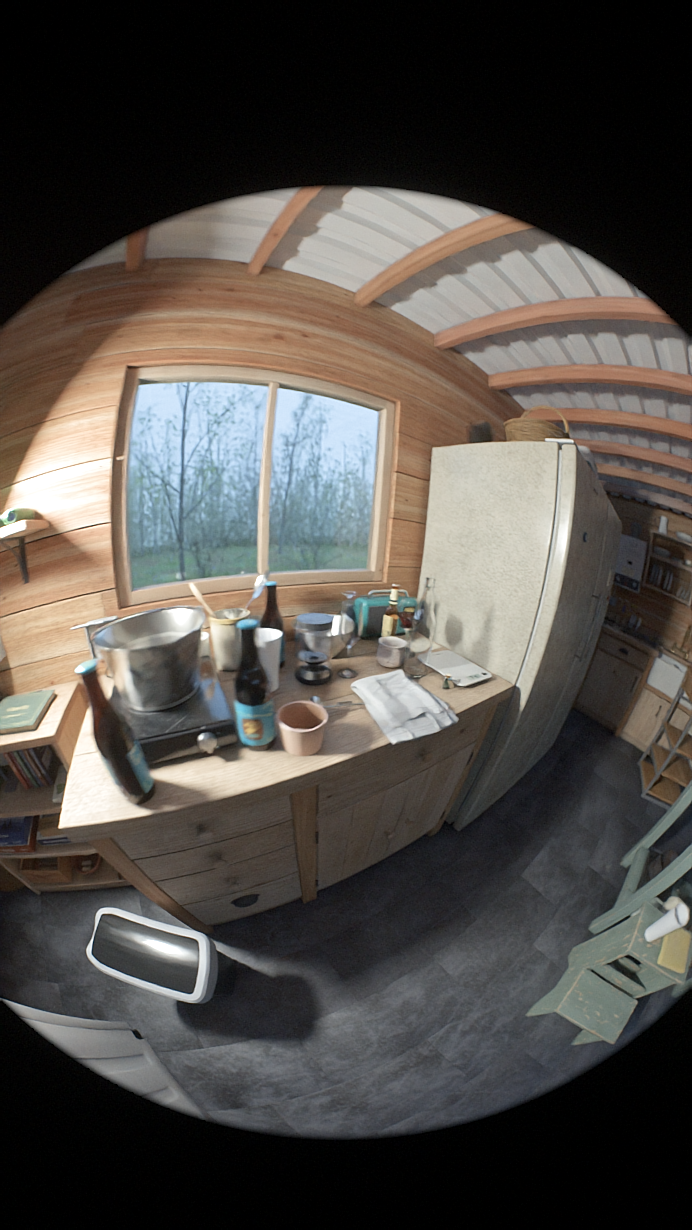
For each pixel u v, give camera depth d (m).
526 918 0.753
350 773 0.628
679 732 1.130
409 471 0.995
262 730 0.523
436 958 0.672
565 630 0.854
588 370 0.461
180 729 0.483
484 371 0.885
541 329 0.392
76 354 0.223
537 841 1.130
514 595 0.842
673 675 1.312
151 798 0.398
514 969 0.542
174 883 0.506
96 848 0.359
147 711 0.515
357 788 0.671
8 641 0.497
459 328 0.576
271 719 0.533
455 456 0.878
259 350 0.523
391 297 0.482
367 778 0.673
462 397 0.923
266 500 0.839
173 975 0.313
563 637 0.867
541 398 0.923
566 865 0.947
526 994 0.412
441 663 0.927
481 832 1.243
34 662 0.584
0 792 0.447
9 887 0.402
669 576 1.379
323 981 0.601
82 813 0.322
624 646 1.750
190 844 0.479
